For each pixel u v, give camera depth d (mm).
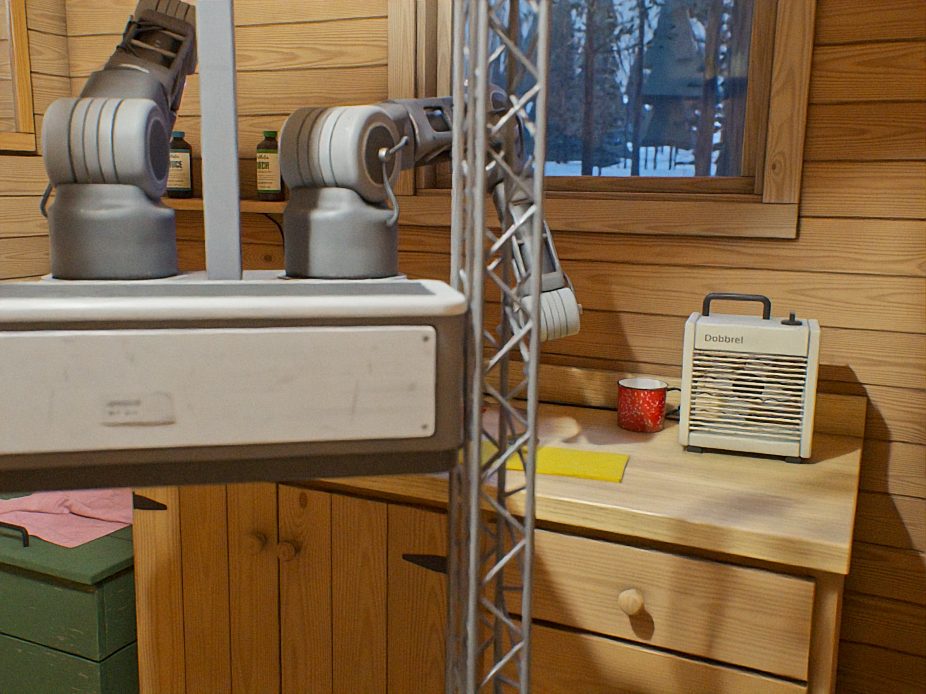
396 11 1843
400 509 1396
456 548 929
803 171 1583
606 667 1290
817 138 1566
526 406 1777
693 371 1479
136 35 1279
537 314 815
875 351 1580
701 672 1232
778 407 1494
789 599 1167
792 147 1570
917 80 1492
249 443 782
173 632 1641
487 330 1884
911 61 1492
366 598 1449
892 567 1623
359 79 1920
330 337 776
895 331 1564
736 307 1666
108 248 1033
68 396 745
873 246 1556
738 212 1623
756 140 1659
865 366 1590
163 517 1608
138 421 758
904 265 1541
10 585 1827
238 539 1543
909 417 1573
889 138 1521
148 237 1054
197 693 1638
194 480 783
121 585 1785
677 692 1251
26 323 732
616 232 1723
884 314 1565
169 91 1163
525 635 870
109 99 1062
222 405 769
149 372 753
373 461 810
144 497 1618
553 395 1822
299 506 1477
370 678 1470
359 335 780
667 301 1717
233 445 780
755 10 1627
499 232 1840
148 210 1050
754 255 1639
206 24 929
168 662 1657
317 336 774
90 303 738
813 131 1567
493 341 931
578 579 1287
